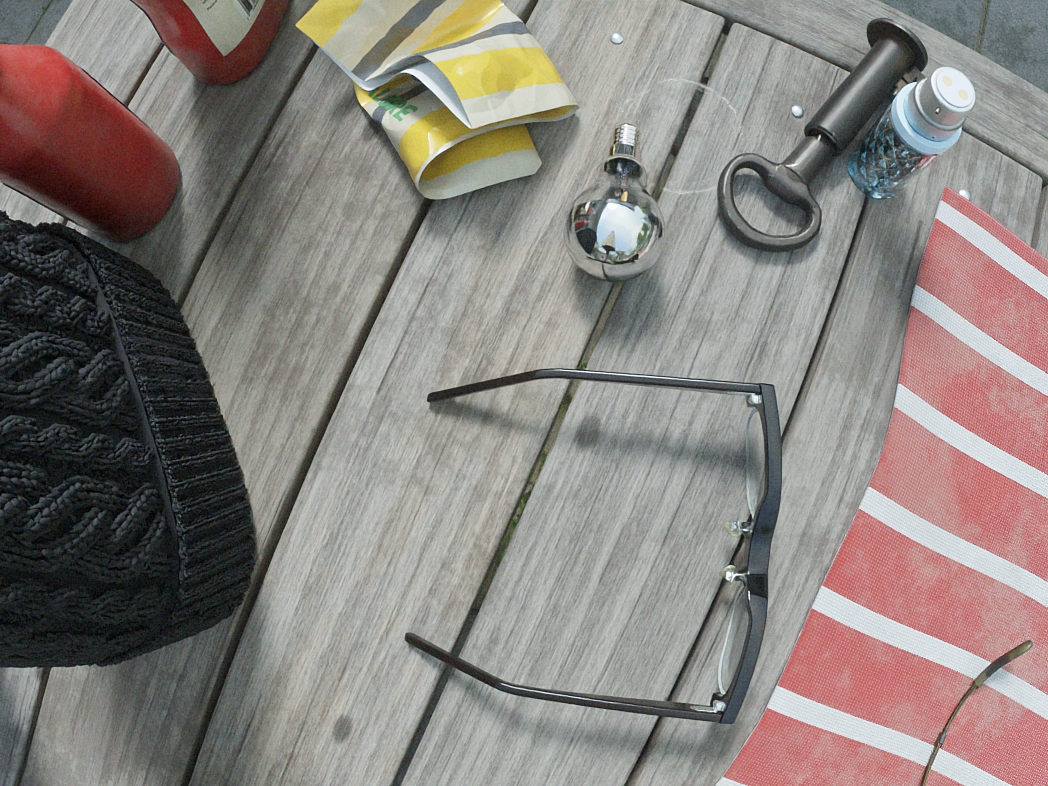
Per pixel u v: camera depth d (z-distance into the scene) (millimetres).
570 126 357
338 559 341
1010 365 334
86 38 379
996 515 325
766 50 357
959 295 338
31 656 212
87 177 290
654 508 337
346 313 352
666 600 332
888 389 337
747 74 356
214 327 355
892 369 338
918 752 316
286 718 334
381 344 350
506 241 352
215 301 356
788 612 329
